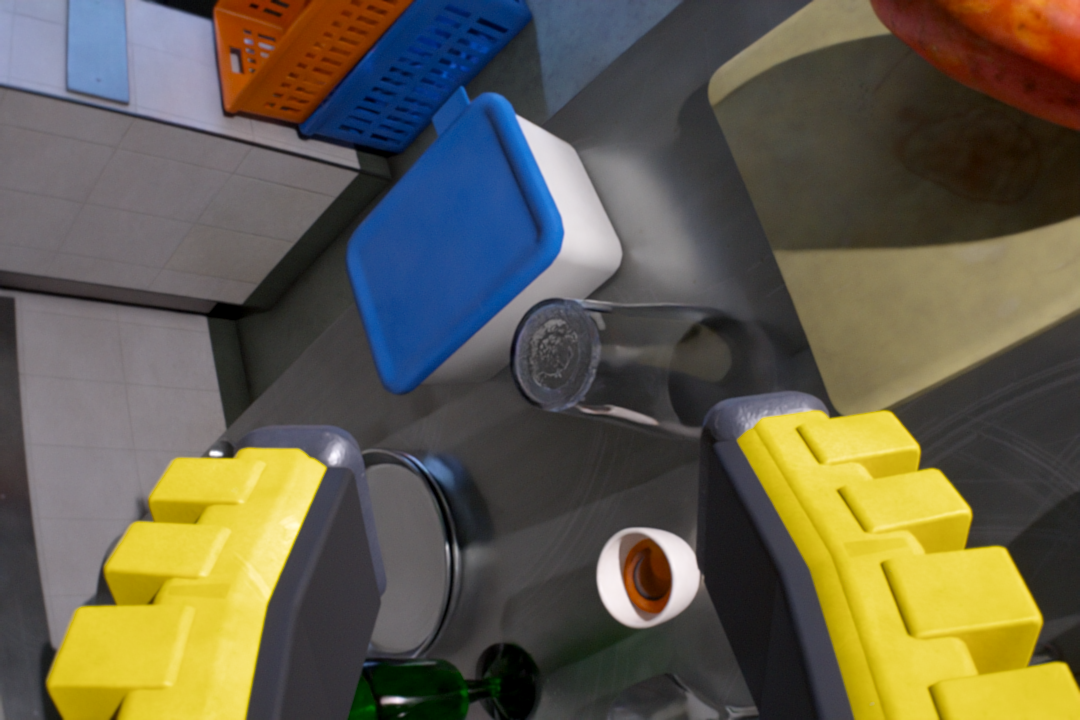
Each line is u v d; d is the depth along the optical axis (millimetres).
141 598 78
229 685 67
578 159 696
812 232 556
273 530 83
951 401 503
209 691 65
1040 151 462
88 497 2223
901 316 513
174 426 2520
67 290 2421
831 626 71
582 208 650
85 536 2164
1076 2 384
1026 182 467
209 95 2049
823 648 69
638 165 668
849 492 83
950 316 493
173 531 82
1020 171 470
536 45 2071
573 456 685
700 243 627
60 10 1830
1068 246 449
